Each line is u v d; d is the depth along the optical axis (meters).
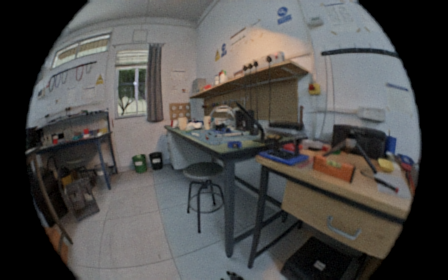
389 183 0.166
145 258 0.641
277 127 0.404
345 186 0.222
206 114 2.223
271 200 1.110
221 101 1.755
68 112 1.322
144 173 2.045
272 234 0.892
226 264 0.667
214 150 0.525
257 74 0.904
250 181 1.484
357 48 0.387
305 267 0.445
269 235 0.886
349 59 0.468
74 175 1.393
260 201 0.497
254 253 0.580
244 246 0.809
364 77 0.424
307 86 0.777
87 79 1.416
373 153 0.333
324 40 0.558
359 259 0.368
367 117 0.451
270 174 1.211
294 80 0.840
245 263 0.667
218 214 1.174
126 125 2.001
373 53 0.301
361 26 0.270
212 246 0.818
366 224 0.165
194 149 1.903
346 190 0.214
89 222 0.787
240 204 1.314
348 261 0.350
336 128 0.479
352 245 0.184
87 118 1.581
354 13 0.245
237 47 1.307
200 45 2.131
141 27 1.649
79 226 0.673
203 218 1.119
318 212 0.294
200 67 2.239
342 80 0.556
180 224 1.029
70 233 0.523
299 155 0.417
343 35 0.427
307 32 0.625
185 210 1.222
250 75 0.882
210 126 1.313
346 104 0.573
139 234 0.849
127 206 1.178
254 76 0.962
